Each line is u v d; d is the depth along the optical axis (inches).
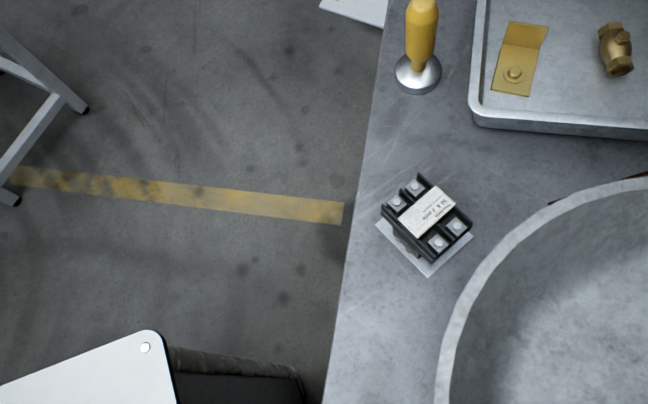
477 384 13.09
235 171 62.40
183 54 70.12
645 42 22.41
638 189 13.07
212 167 63.04
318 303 55.16
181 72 69.04
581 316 14.32
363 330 19.74
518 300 14.01
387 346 19.41
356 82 64.67
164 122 66.45
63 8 76.45
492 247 20.23
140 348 20.81
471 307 12.61
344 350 19.57
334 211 58.74
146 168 64.28
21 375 56.75
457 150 21.93
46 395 20.70
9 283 61.06
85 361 20.99
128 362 20.73
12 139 68.83
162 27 72.41
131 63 70.80
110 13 74.77
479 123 21.73
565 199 13.23
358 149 61.21
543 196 20.69
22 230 63.47
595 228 13.74
